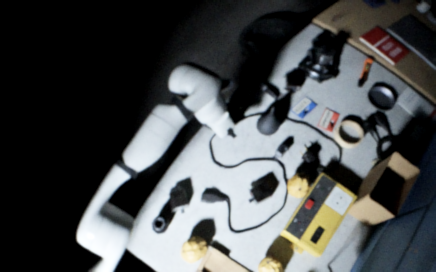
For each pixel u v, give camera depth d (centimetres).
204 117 61.6
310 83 94.6
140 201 150.1
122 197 146.3
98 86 136.2
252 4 170.5
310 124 94.3
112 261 48.7
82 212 137.1
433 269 56.3
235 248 86.4
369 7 102.8
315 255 91.9
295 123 92.5
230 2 165.1
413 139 103.1
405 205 88.3
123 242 48.4
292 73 91.0
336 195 90.8
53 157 127.3
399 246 75.5
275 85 90.9
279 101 91.3
